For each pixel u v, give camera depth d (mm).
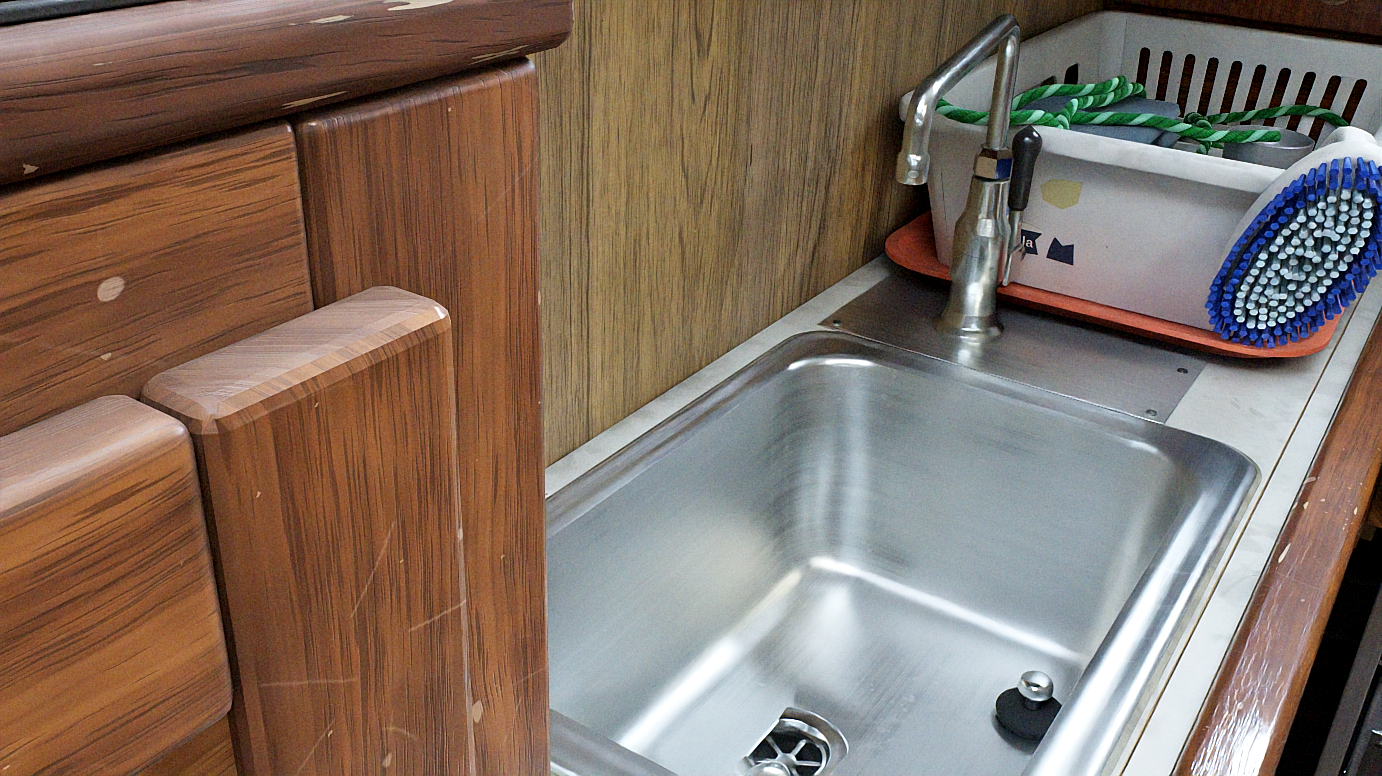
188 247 171
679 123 703
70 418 156
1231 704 520
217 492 166
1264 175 778
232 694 178
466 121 210
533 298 239
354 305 190
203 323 176
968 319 851
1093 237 881
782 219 841
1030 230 906
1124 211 857
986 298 845
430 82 203
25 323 154
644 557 701
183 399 163
